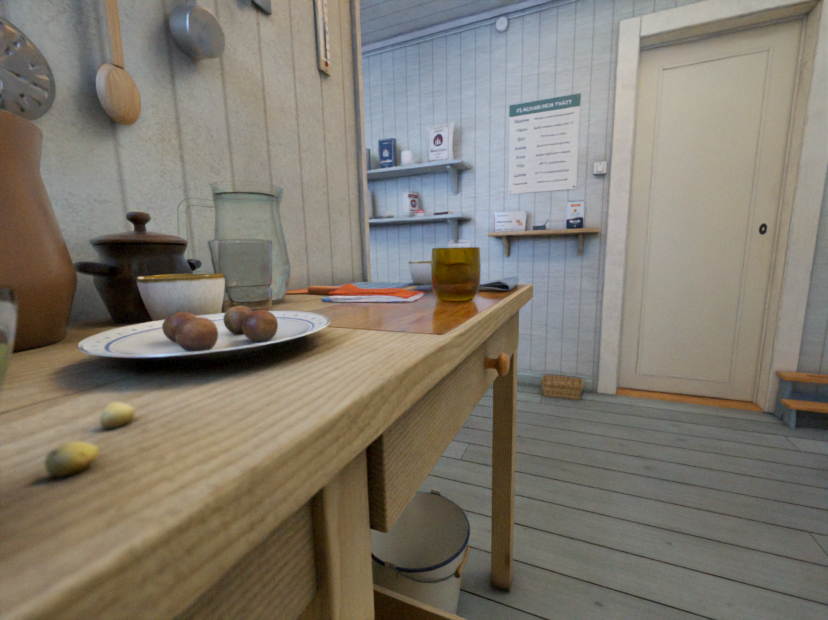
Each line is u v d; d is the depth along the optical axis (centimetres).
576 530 118.3
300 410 18.9
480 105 233.5
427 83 244.4
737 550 109.2
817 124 173.9
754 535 114.8
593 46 205.3
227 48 67.4
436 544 99.9
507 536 94.9
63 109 46.8
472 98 234.7
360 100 104.2
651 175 212.8
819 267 183.1
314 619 25.1
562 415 201.4
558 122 217.6
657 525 119.7
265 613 20.1
